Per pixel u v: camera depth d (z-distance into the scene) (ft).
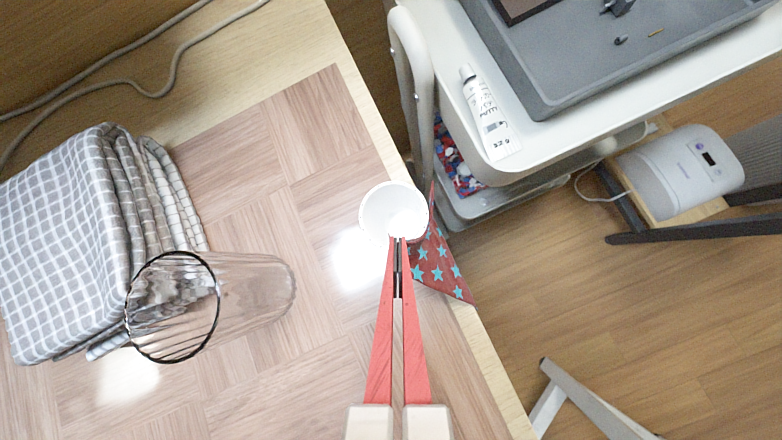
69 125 1.060
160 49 1.049
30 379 0.922
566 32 1.011
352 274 0.817
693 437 2.540
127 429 0.848
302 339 0.810
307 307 0.822
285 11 0.991
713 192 2.089
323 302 0.817
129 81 1.026
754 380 2.535
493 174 0.820
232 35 1.010
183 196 0.911
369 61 1.695
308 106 0.919
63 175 0.753
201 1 1.032
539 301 2.887
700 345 2.632
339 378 0.780
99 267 0.682
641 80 0.962
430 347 0.757
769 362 2.538
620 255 2.840
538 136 0.985
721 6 0.946
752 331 2.590
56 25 0.941
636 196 2.379
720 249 2.721
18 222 0.738
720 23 0.807
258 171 0.911
